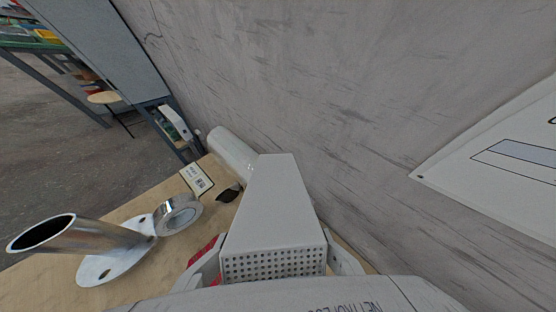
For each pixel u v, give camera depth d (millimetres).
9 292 465
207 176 687
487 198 206
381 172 287
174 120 856
